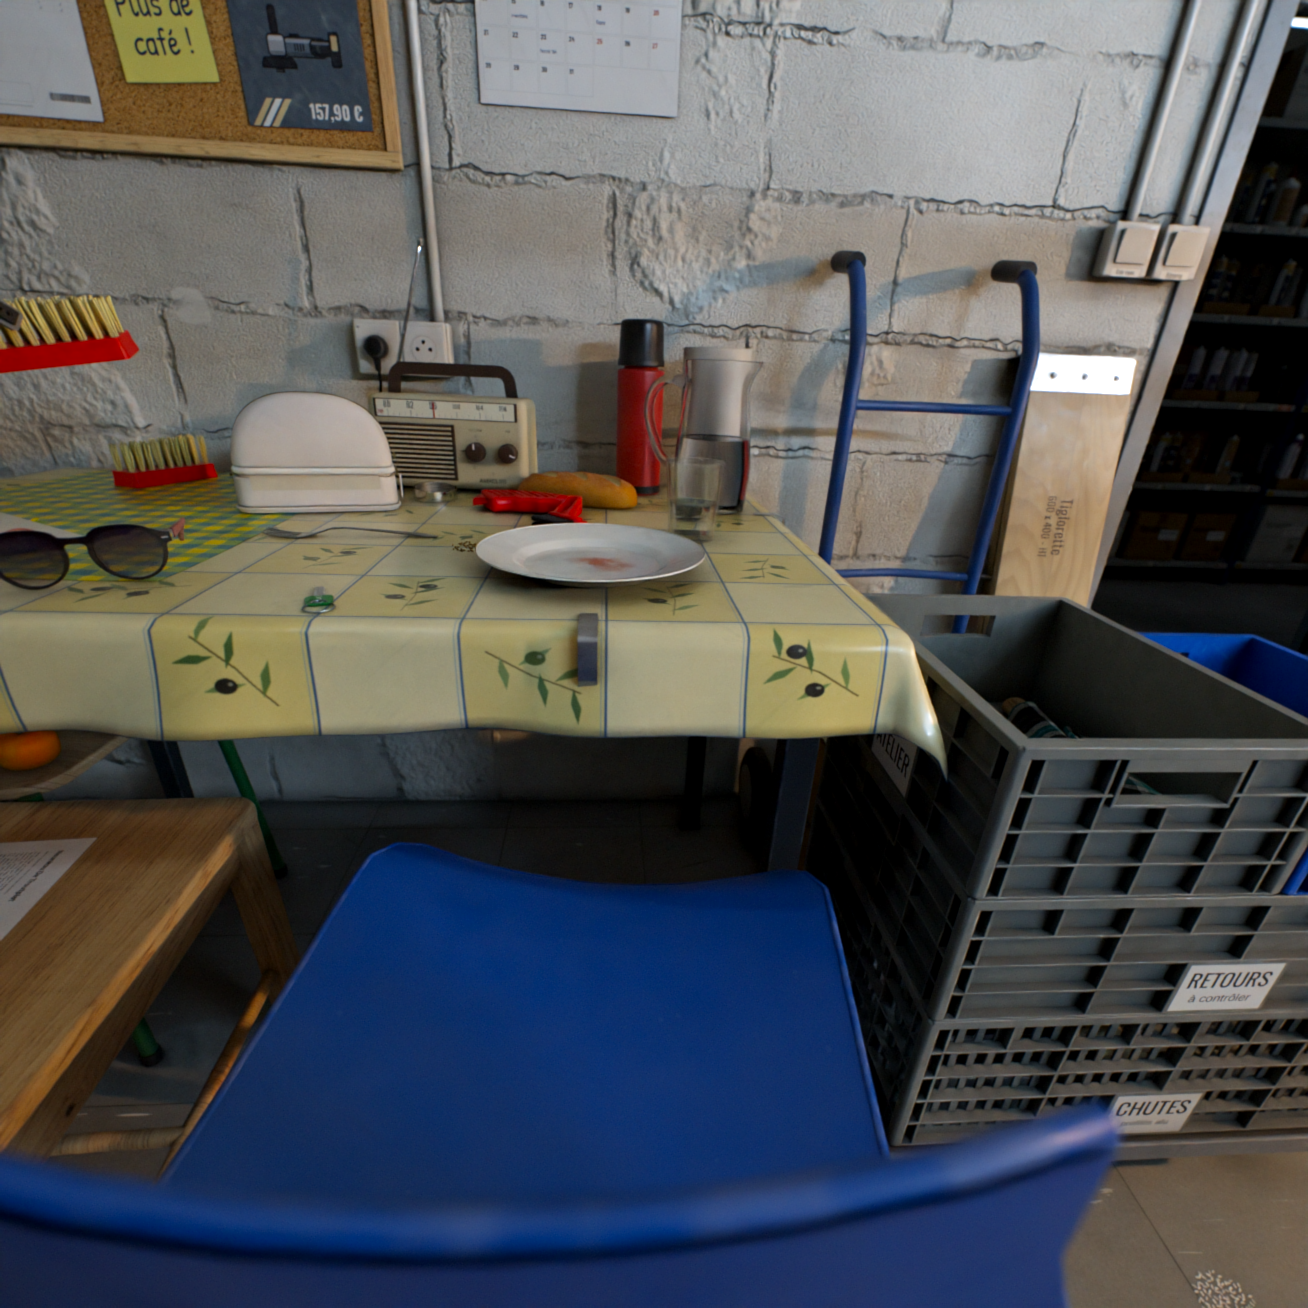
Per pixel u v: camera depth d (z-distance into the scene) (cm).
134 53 94.7
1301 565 356.3
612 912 64.8
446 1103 47.9
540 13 96.3
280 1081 47.1
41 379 112.9
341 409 87.4
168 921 62.1
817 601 63.6
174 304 109.4
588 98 100.9
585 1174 44.3
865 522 132.8
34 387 113.4
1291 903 61.7
